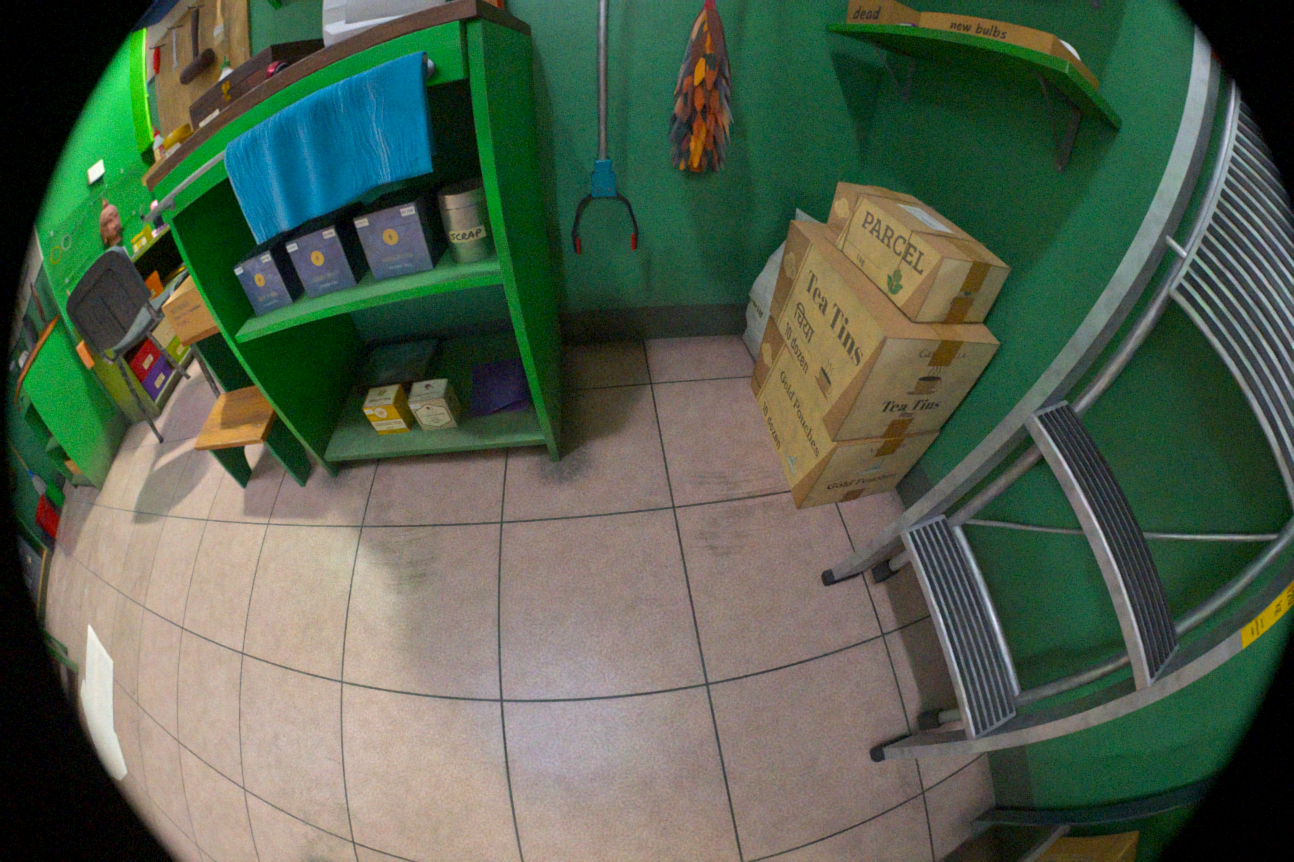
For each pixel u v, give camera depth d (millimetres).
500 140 380
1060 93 197
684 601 651
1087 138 219
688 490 797
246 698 362
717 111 558
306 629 512
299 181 247
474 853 318
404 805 347
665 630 616
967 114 413
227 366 629
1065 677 244
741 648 598
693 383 992
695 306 1032
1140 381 244
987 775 376
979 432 559
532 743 472
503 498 760
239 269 376
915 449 672
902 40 364
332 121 223
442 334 953
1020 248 410
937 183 546
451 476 783
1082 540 336
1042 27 176
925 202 592
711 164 640
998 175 406
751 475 826
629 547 713
